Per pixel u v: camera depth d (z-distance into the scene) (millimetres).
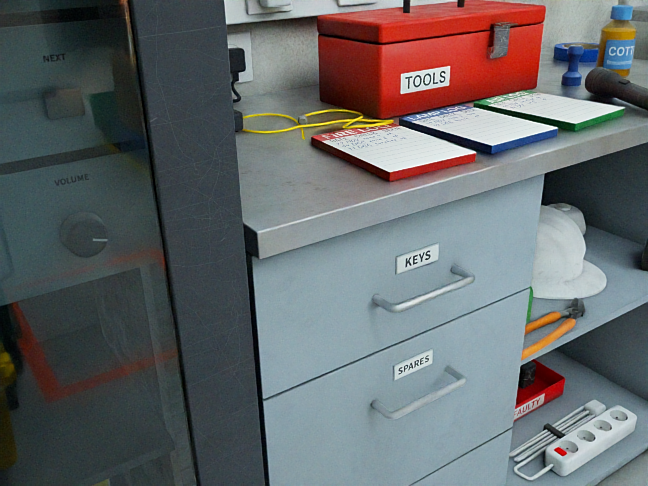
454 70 1046
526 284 950
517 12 1079
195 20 466
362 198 705
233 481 645
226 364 589
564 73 1191
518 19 1086
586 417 1533
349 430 842
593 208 1579
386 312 803
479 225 845
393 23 951
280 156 848
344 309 761
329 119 1012
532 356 1131
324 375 783
